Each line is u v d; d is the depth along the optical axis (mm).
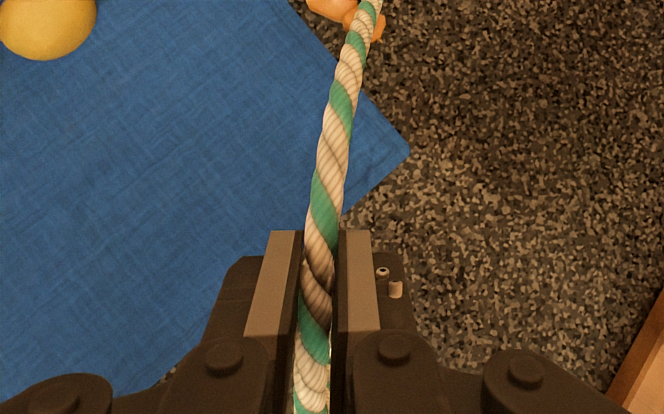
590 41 314
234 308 94
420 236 280
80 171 265
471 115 296
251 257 111
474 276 279
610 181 298
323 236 111
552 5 316
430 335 271
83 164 266
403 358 77
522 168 294
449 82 299
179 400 68
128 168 268
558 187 294
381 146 286
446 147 291
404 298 101
